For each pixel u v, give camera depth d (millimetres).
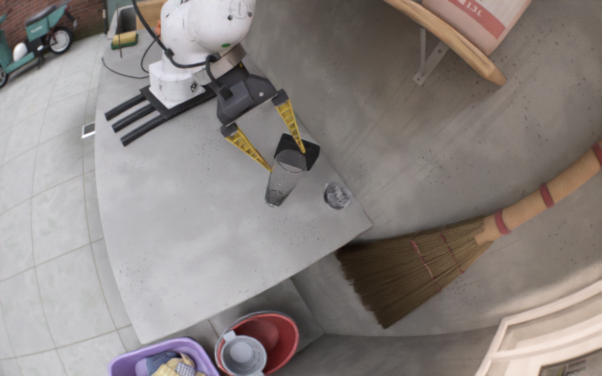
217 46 203
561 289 198
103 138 446
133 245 367
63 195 929
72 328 619
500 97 253
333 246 516
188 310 349
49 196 873
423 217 456
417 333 550
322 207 562
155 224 406
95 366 577
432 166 405
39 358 376
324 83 567
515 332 264
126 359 611
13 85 943
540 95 193
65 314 635
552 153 202
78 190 994
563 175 168
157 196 436
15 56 757
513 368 204
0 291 381
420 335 541
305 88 634
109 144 446
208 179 499
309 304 1142
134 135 465
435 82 340
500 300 322
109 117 471
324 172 622
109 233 356
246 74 280
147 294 333
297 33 573
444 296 449
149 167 460
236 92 244
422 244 403
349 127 553
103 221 361
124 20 916
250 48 805
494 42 171
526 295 268
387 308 561
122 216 384
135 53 645
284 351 870
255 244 461
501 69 233
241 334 981
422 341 502
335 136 604
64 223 865
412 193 463
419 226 471
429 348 446
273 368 763
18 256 588
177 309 342
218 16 170
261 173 555
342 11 428
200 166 509
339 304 878
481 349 300
